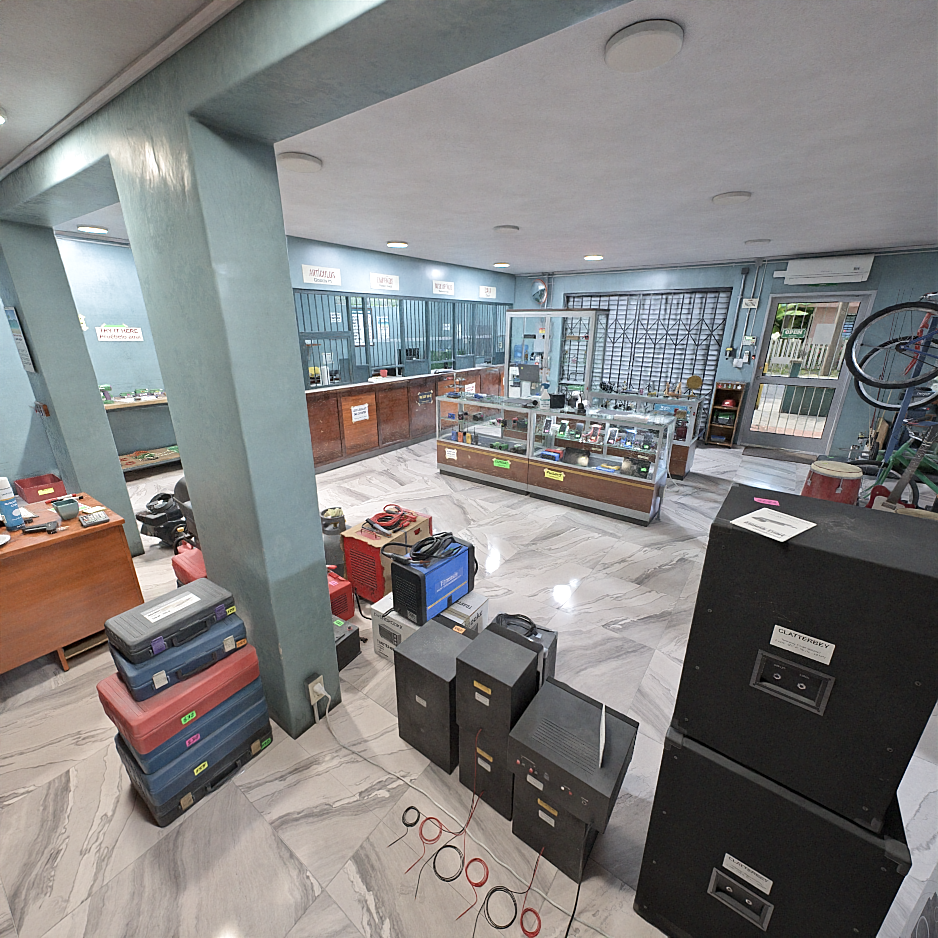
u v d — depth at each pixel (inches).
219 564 75.64
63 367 113.58
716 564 38.78
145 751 58.16
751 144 85.62
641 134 80.79
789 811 39.96
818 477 128.91
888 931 53.83
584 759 53.40
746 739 41.34
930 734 79.00
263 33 37.23
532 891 56.70
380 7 30.76
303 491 67.68
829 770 37.69
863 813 37.01
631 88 65.07
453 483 197.22
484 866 59.18
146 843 61.86
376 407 227.90
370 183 109.91
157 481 197.69
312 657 75.91
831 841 38.51
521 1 30.10
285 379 61.64
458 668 61.30
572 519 161.95
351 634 92.26
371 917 54.25
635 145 85.75
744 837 43.27
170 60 45.72
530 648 62.62
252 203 53.75
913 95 68.12
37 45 45.95
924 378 135.75
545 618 107.87
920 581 30.87
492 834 62.78
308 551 70.71
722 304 255.91
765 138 82.92
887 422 221.88
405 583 84.91
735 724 41.60
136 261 63.02
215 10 39.22
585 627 104.82
